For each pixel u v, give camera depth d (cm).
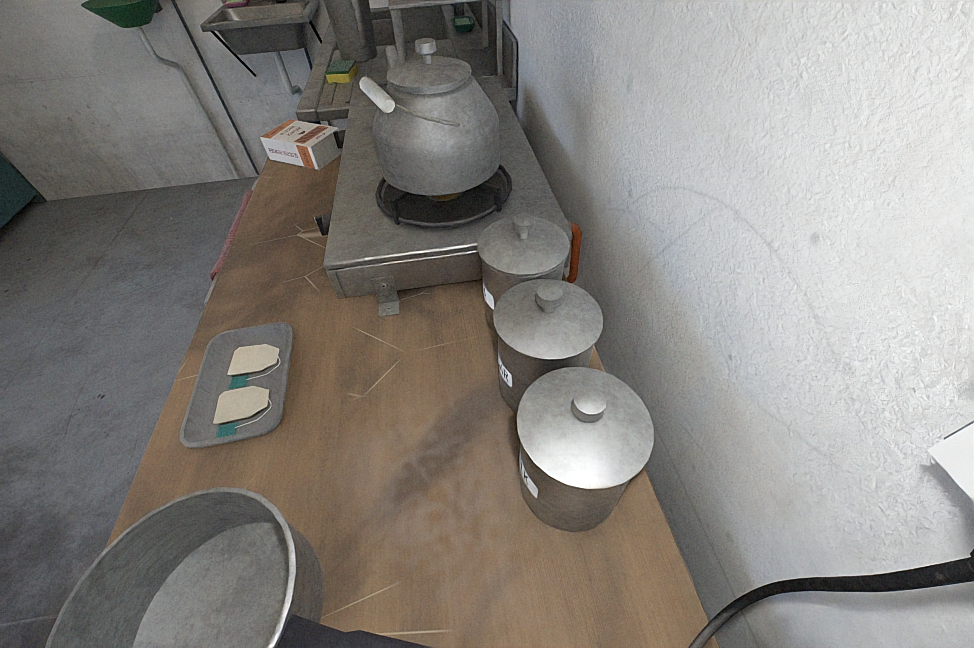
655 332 50.1
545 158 88.5
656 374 51.4
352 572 38.4
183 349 166.1
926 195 20.2
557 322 39.3
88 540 119.7
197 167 247.5
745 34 29.9
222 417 48.6
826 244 25.9
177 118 227.0
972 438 15.9
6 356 168.0
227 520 39.6
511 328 39.7
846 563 27.8
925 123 19.8
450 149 52.0
